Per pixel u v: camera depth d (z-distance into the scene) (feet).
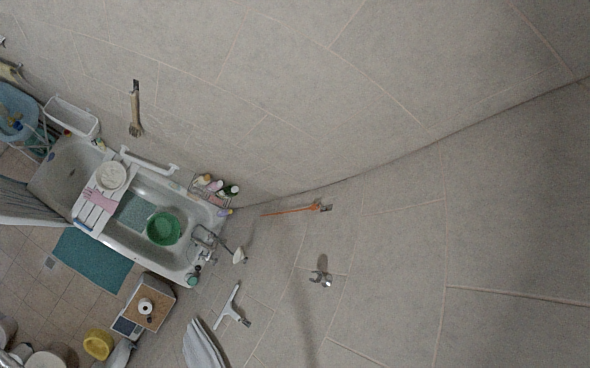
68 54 2.695
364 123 1.123
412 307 0.418
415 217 0.697
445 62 0.417
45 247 6.369
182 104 2.374
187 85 2.050
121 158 5.653
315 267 1.515
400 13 0.490
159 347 3.530
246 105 1.819
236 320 2.031
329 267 1.336
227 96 1.867
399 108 0.819
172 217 5.699
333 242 1.465
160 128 3.199
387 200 1.031
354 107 1.102
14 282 5.781
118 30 1.862
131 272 6.061
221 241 3.901
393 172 1.063
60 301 5.598
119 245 4.835
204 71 1.766
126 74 2.439
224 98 1.913
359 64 0.869
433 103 0.589
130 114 3.330
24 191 5.087
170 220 6.063
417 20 0.437
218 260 3.985
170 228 6.152
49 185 5.638
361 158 1.370
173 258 5.647
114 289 5.809
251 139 2.199
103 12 1.740
